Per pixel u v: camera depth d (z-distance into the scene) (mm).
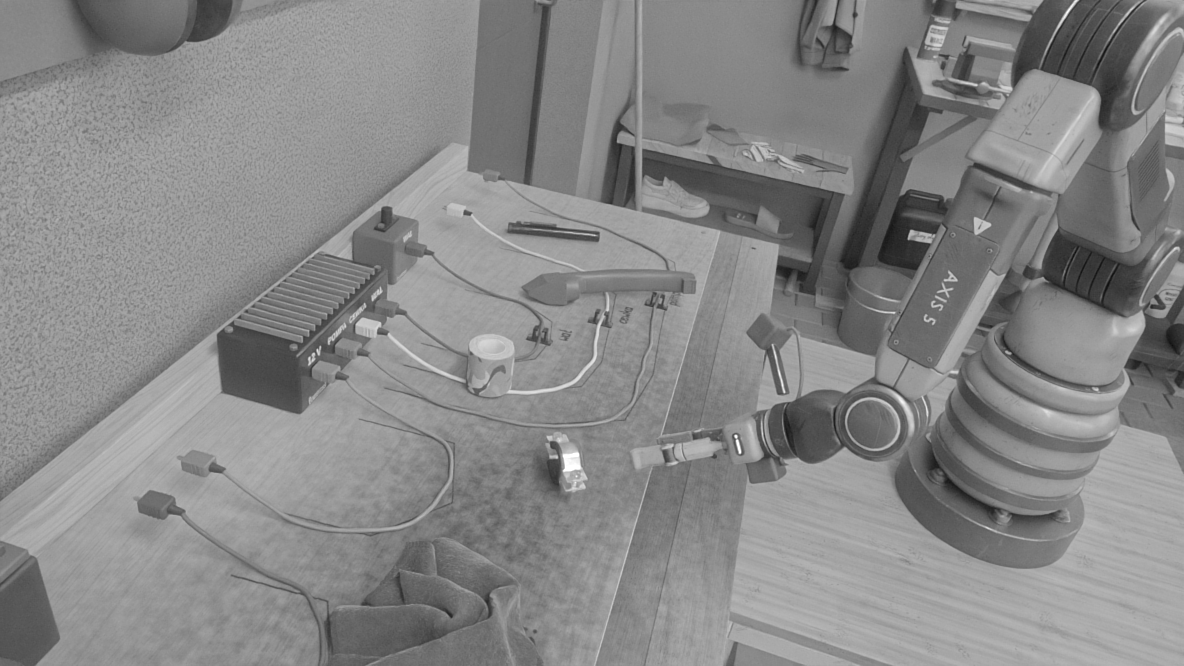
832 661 832
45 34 602
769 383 1188
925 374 594
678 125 3200
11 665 544
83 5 603
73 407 746
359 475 799
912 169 3230
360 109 1135
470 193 1379
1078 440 870
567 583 726
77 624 627
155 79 743
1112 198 674
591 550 762
